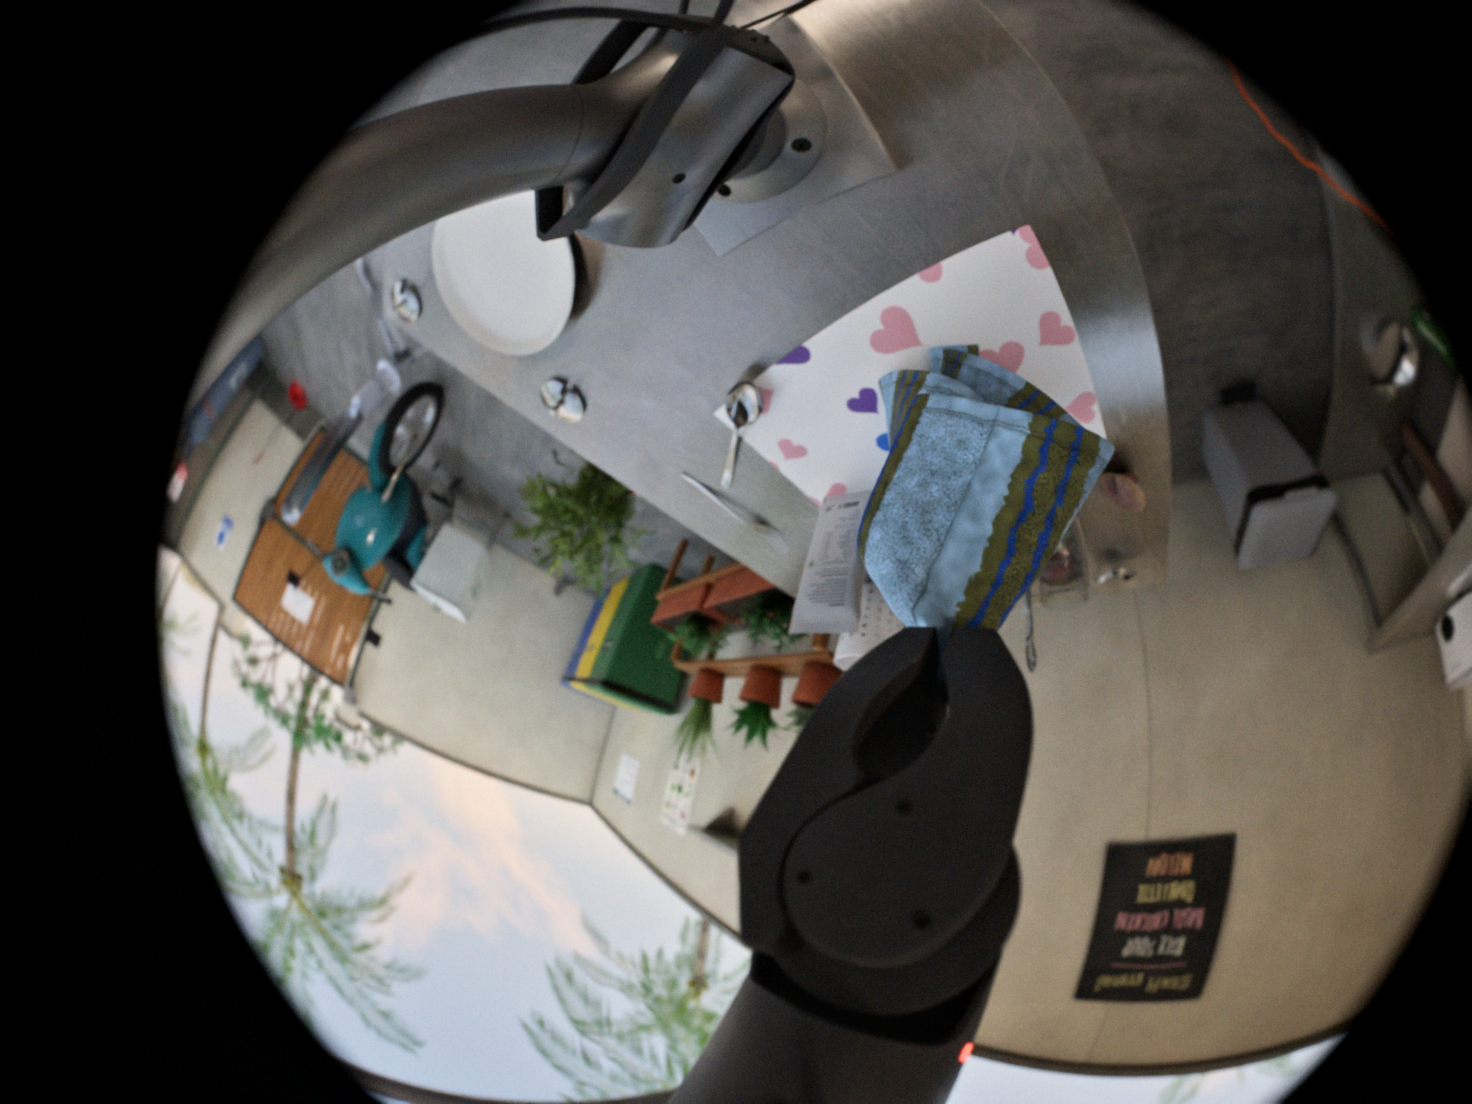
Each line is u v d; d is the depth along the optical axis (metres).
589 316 0.263
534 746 2.624
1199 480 0.934
